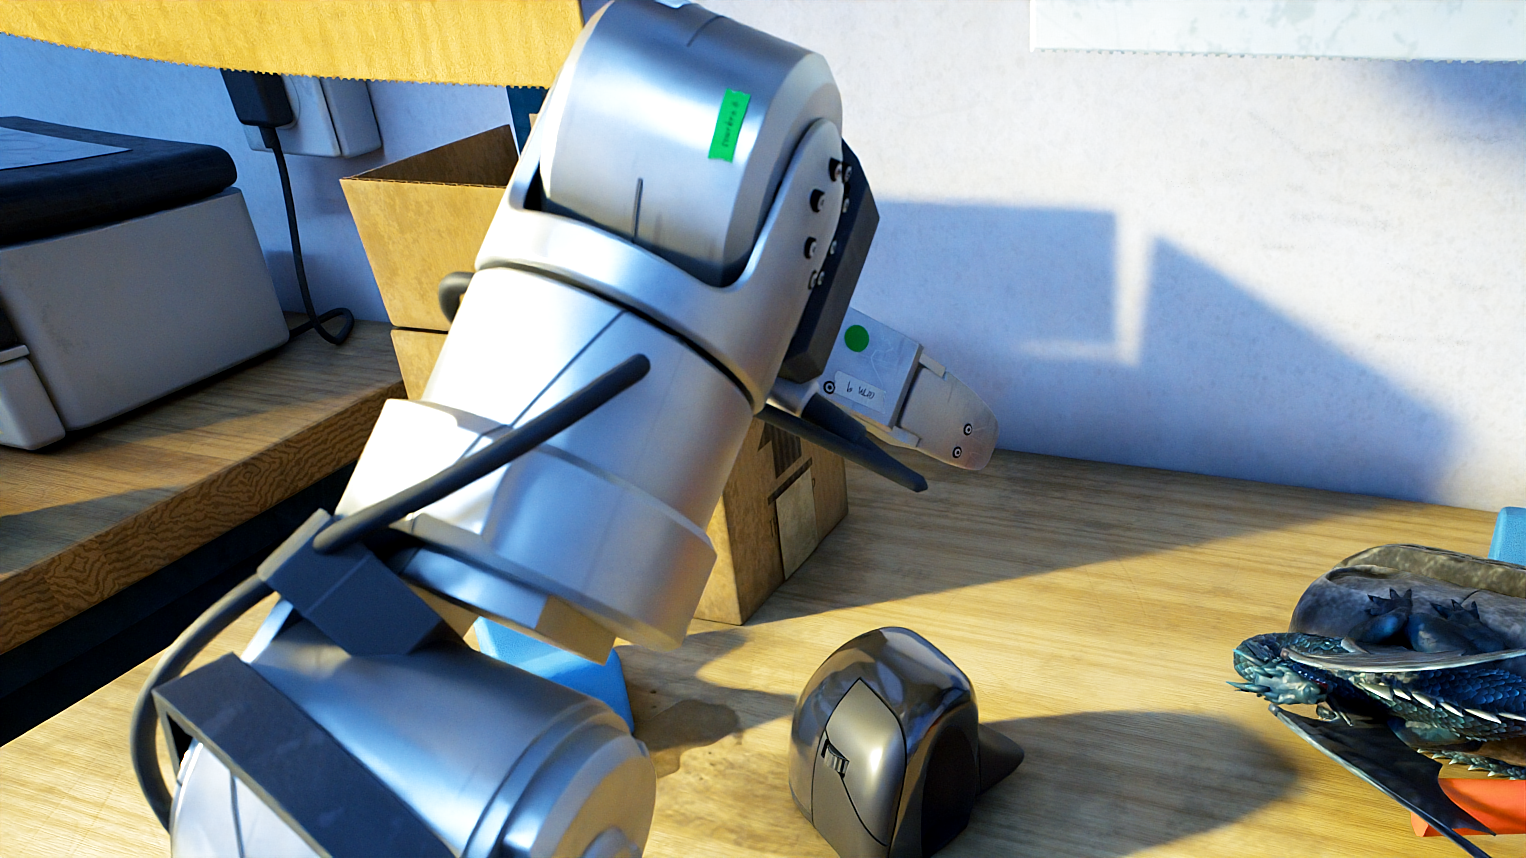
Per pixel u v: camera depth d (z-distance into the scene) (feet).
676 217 0.785
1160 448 2.965
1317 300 2.656
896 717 1.779
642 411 0.773
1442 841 1.895
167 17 1.400
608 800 0.765
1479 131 2.380
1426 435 2.724
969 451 1.357
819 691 1.888
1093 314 2.850
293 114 3.156
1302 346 2.719
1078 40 1.124
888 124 2.788
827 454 2.678
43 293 2.824
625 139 0.771
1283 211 2.585
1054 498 2.865
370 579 0.734
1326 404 2.767
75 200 2.853
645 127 0.769
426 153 2.382
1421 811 1.552
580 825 0.735
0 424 2.842
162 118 3.531
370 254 2.250
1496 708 1.661
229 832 0.703
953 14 2.612
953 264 2.908
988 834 1.942
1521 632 1.740
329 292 3.650
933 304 2.980
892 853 1.815
